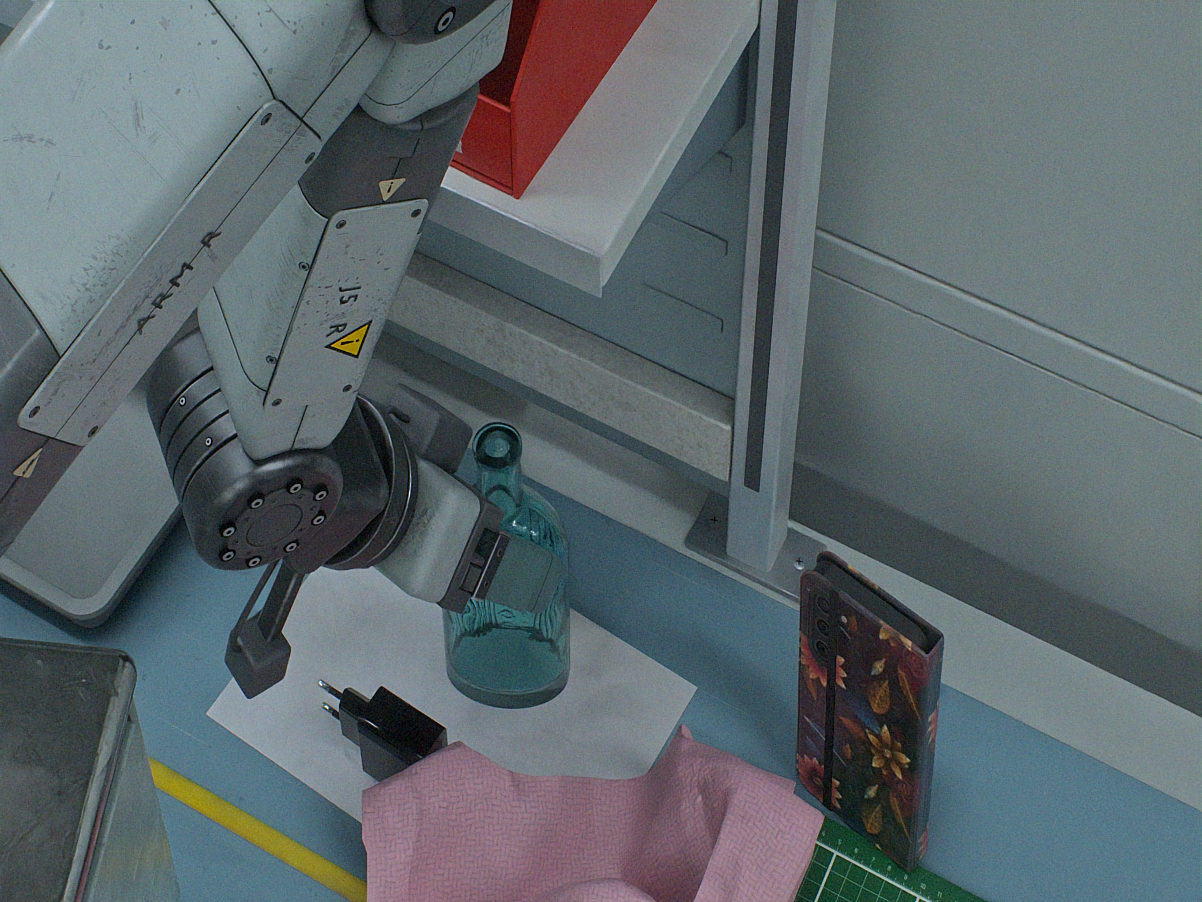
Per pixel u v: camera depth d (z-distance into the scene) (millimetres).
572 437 1290
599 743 1159
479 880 1091
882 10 1104
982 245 1165
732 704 1175
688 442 1188
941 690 1182
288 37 611
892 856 1111
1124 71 1050
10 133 619
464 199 894
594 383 1200
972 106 1111
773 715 1171
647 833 1088
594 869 1110
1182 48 1026
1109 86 1060
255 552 902
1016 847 1124
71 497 1250
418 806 1078
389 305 826
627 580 1224
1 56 623
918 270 1201
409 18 634
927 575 1353
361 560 964
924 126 1135
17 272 614
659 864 1070
